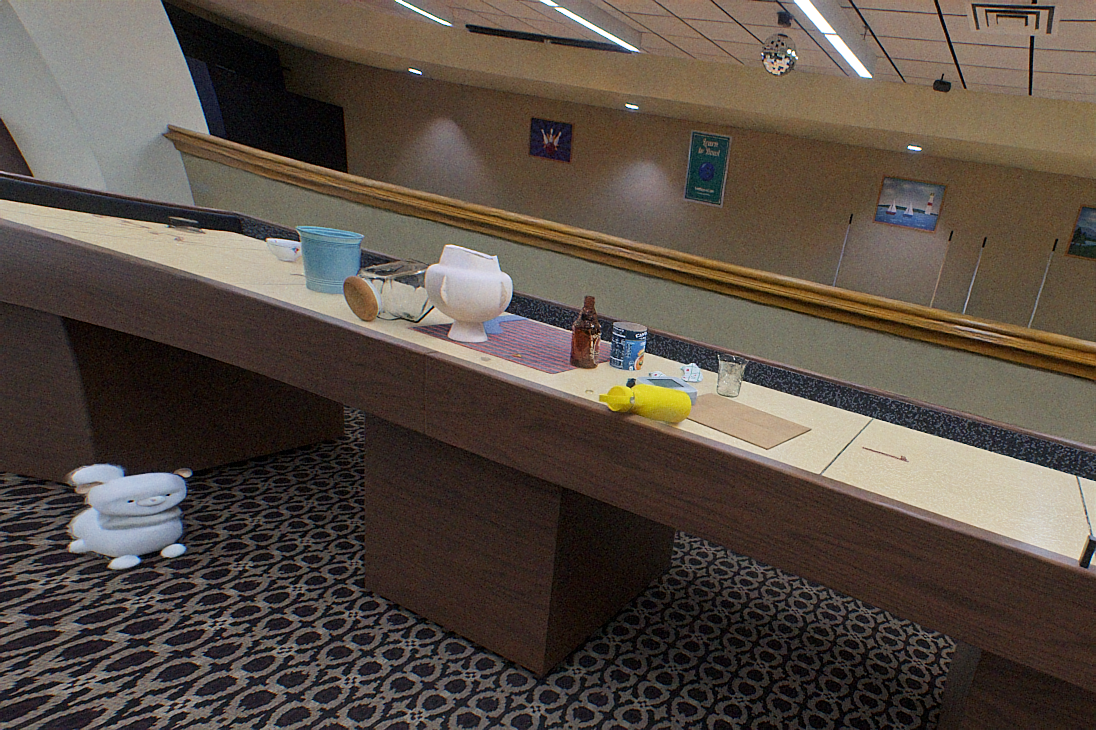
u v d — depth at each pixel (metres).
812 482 1.049
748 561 2.250
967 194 7.902
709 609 1.949
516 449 1.283
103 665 1.499
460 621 1.597
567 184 10.058
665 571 2.100
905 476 1.285
